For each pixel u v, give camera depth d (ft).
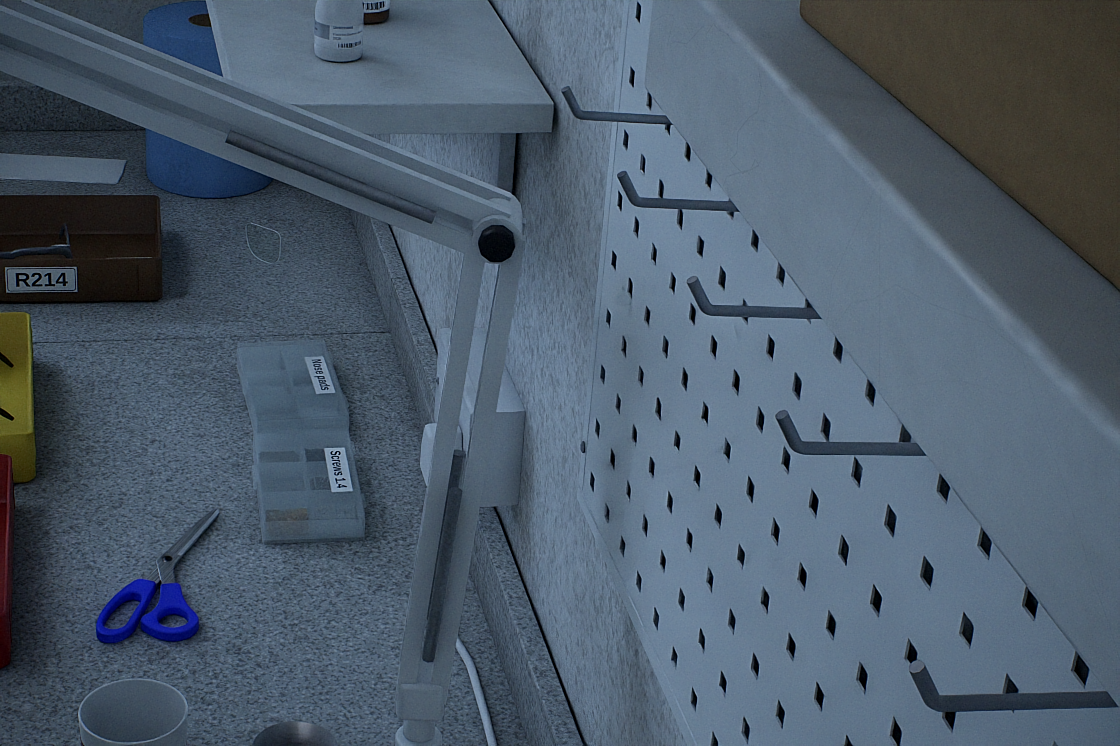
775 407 2.995
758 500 3.086
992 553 2.291
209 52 7.254
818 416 2.820
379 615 5.162
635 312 3.733
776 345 2.980
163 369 6.275
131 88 3.790
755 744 3.142
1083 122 0.640
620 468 3.879
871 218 0.709
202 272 6.936
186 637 4.995
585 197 4.281
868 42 0.796
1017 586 2.232
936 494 2.437
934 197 0.692
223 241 7.183
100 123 8.045
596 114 3.303
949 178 0.710
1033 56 0.669
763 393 3.045
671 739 3.789
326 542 5.453
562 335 4.532
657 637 3.667
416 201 3.905
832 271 0.748
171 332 6.508
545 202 4.650
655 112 3.557
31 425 5.569
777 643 3.024
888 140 0.741
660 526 3.622
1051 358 0.586
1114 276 0.627
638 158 3.676
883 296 0.701
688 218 3.388
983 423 0.626
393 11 4.983
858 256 0.722
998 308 0.617
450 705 4.845
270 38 4.720
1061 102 0.653
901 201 0.689
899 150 0.732
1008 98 0.687
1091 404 0.562
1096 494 0.558
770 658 3.058
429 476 4.193
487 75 4.602
